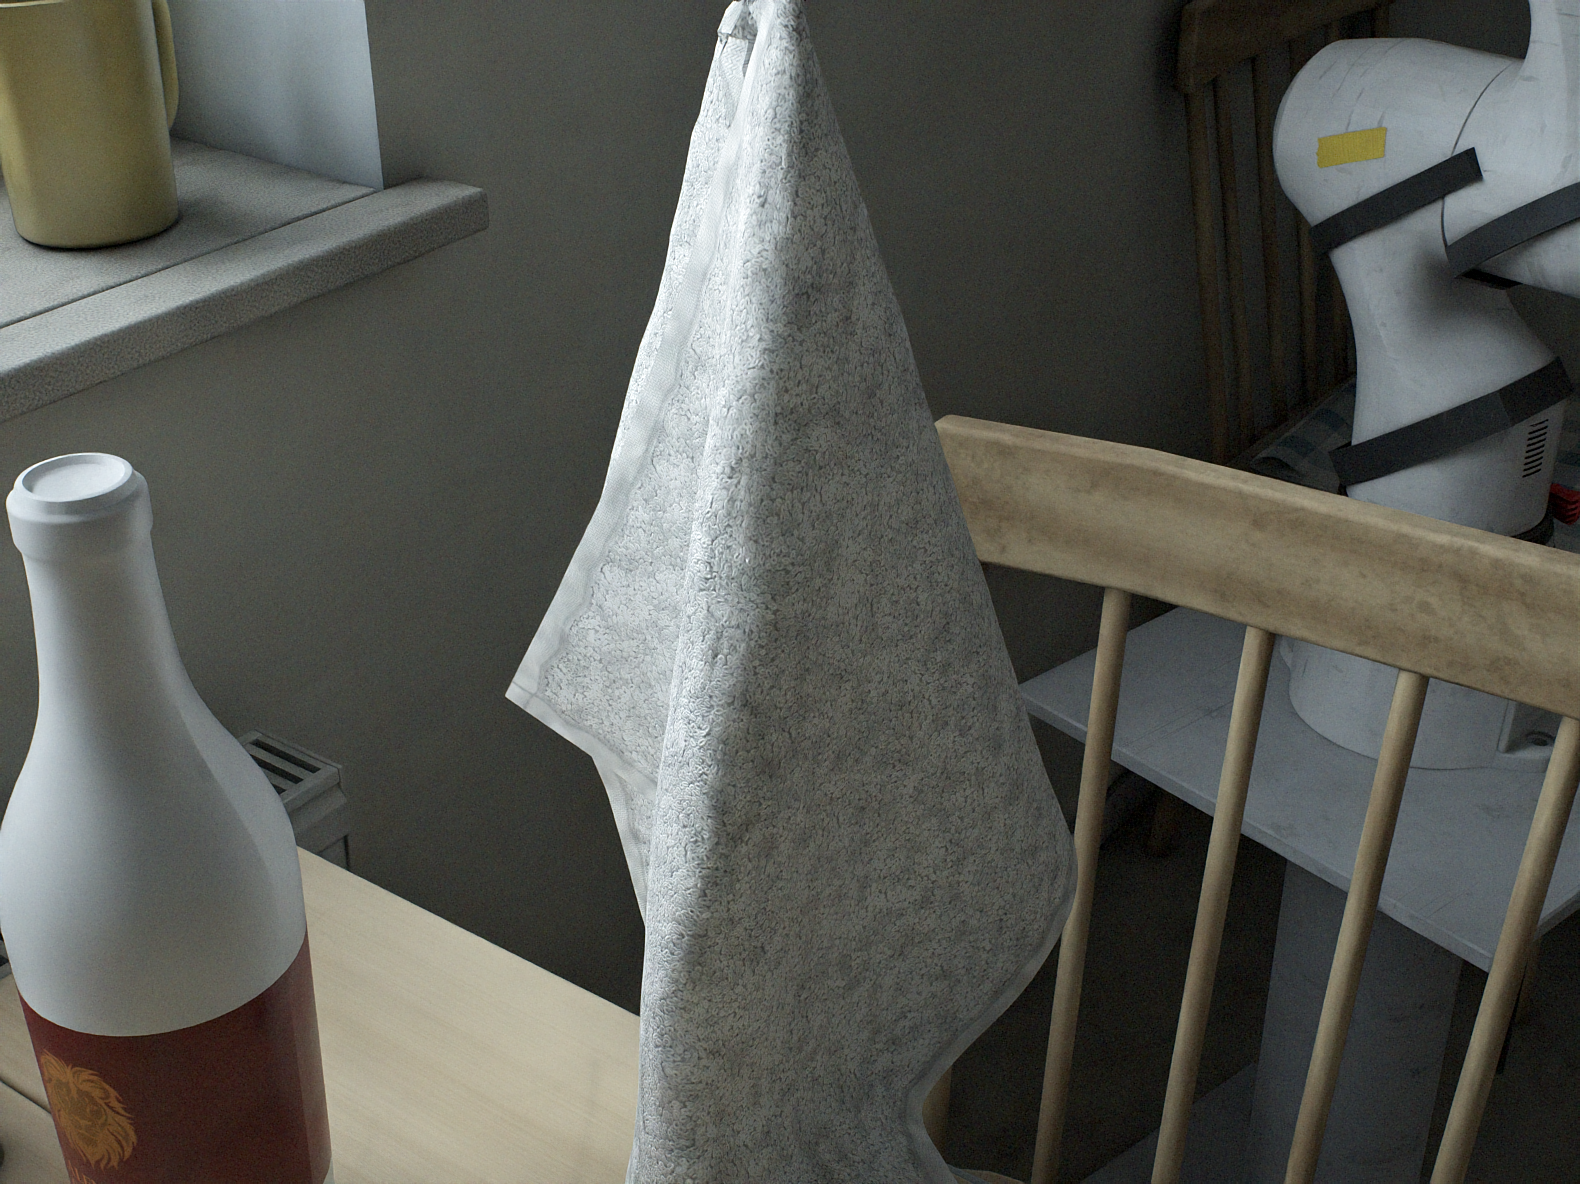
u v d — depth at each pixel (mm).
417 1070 745
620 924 1424
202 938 554
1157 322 1874
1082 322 1747
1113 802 2096
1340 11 1913
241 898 560
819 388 578
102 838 542
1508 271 1064
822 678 609
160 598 542
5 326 887
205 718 562
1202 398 2013
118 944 546
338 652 1115
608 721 718
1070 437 962
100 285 925
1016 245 1612
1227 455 1860
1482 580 872
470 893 1273
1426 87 1066
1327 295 2182
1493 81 1048
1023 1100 1783
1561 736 885
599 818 1366
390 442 1101
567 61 1129
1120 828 2129
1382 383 1125
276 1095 596
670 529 661
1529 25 1949
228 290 924
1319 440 1850
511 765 1270
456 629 1190
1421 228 1078
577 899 1372
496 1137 715
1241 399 1898
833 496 591
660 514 661
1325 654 1217
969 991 718
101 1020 558
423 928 815
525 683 725
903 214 1461
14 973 573
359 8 1002
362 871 1183
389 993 782
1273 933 1979
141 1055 565
